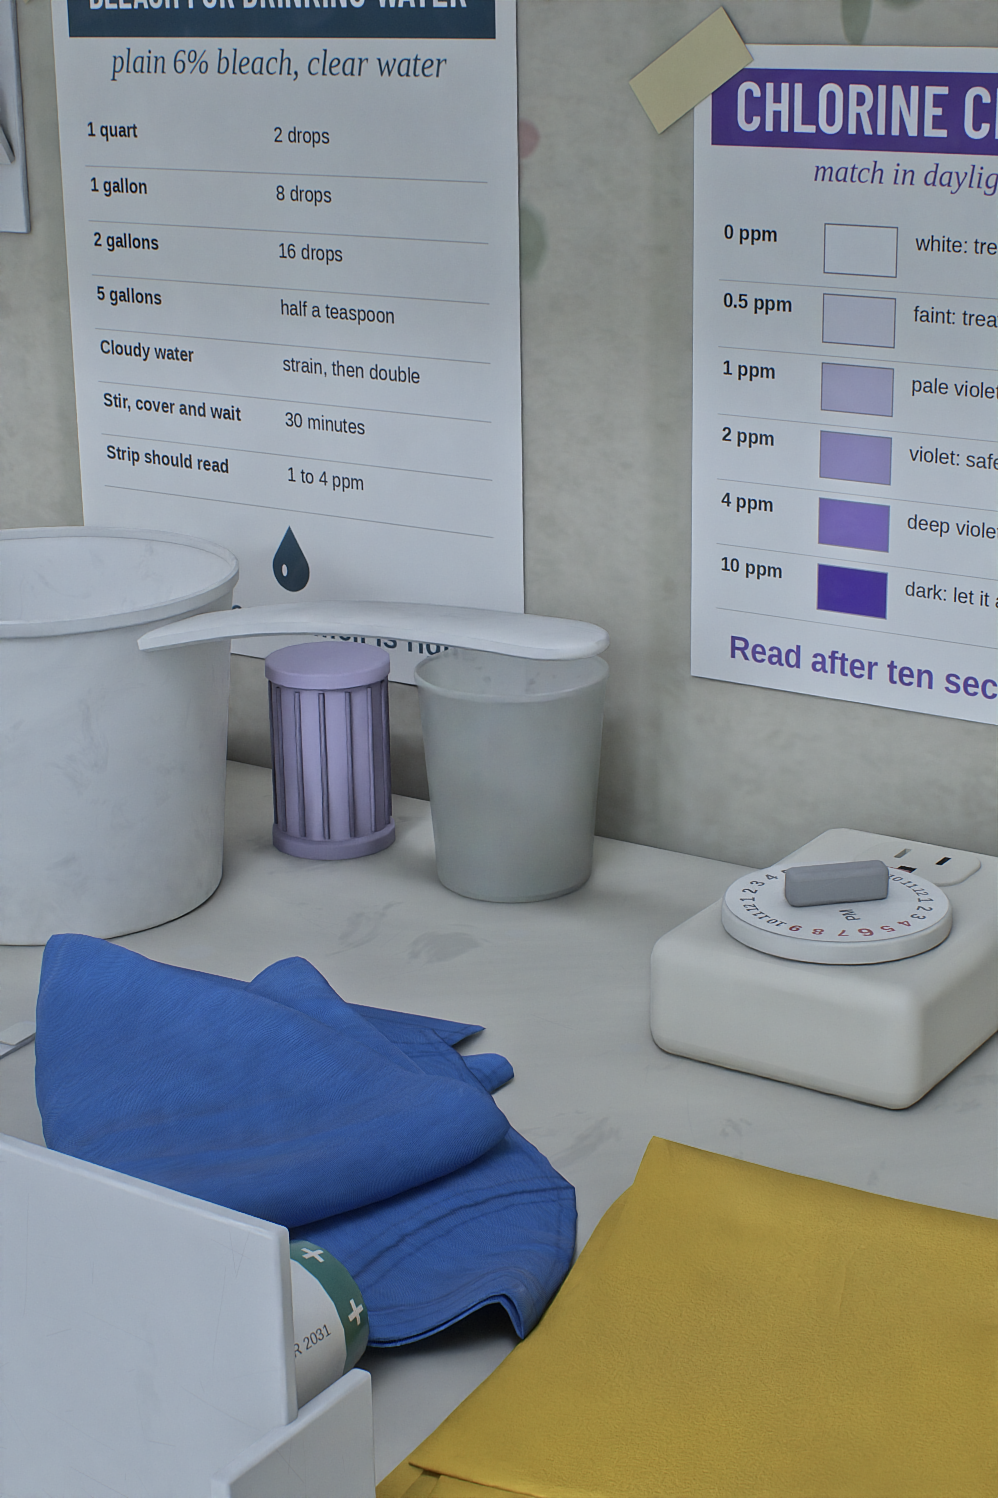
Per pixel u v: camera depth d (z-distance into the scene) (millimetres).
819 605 791
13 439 971
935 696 777
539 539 846
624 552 828
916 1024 640
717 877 816
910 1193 609
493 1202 600
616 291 804
